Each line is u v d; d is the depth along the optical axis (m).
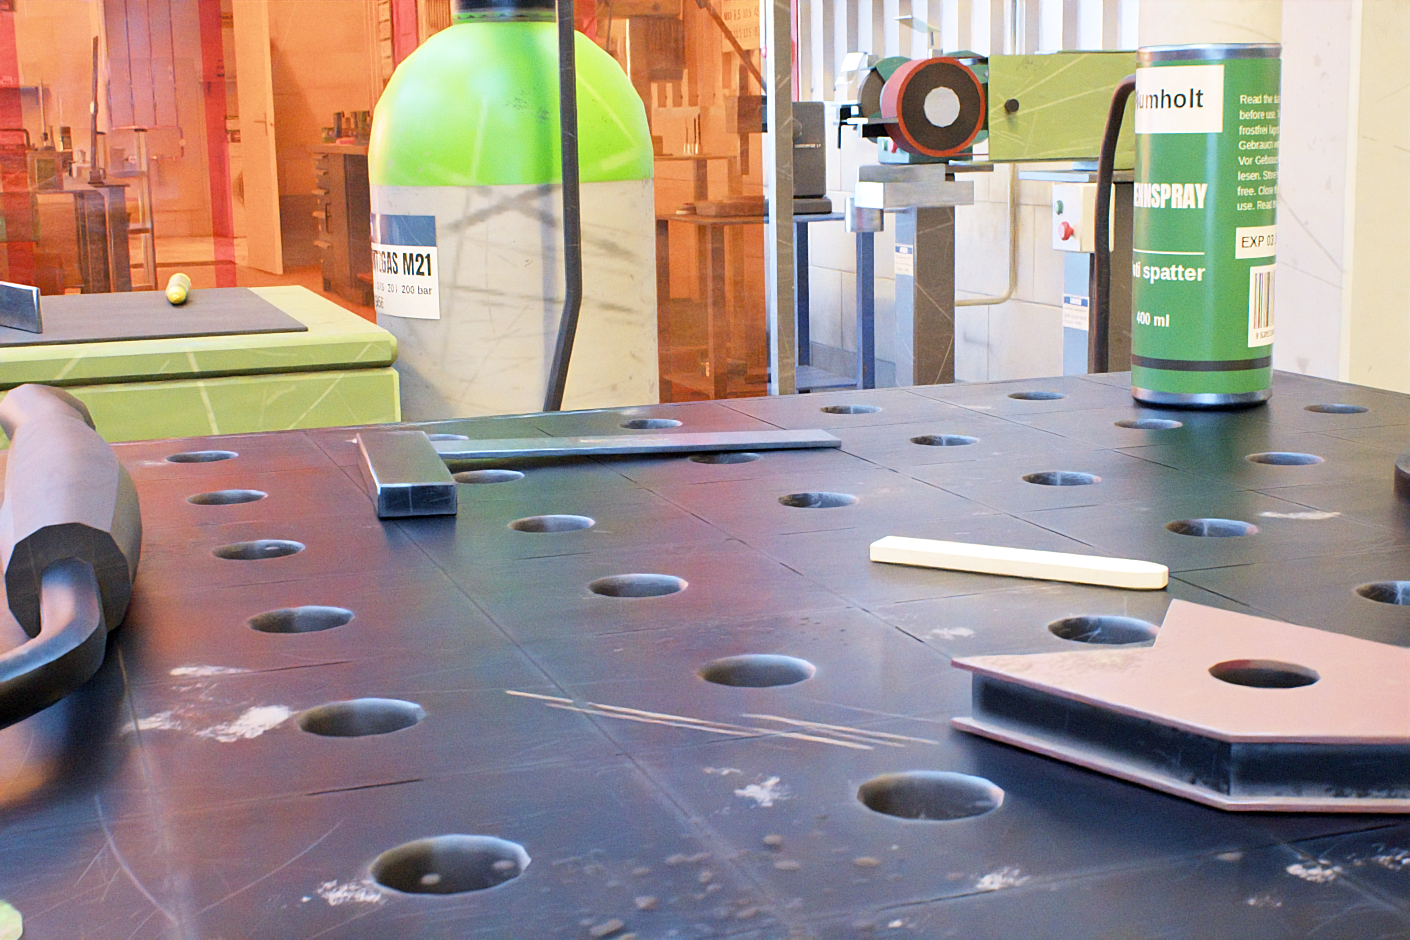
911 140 4.007
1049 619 0.541
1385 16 1.092
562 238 1.335
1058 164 4.894
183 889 0.361
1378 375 1.128
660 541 0.650
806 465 0.786
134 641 0.537
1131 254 4.194
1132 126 4.151
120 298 1.450
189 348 1.170
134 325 1.249
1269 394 0.921
